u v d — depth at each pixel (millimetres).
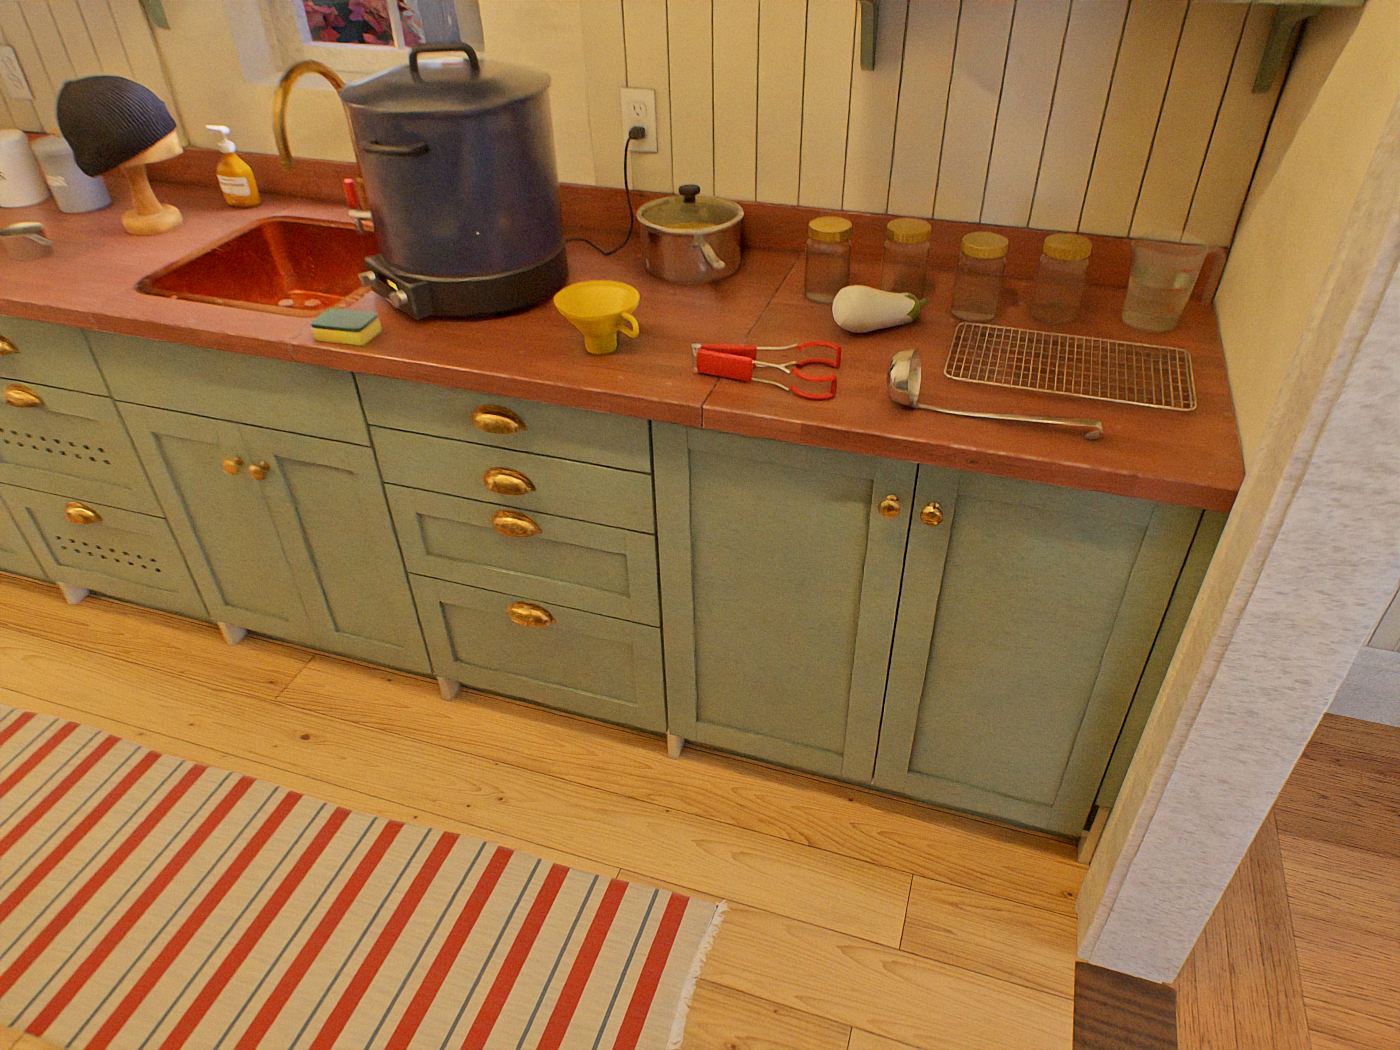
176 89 2156
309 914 1791
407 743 2115
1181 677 1350
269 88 2080
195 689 2252
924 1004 1647
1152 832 1458
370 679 2269
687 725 1952
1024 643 1565
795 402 1443
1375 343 959
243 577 2155
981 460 1344
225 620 2268
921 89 1662
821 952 1723
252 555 2095
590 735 2125
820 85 1710
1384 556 1086
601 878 1841
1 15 2172
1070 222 1713
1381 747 2065
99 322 1748
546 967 1704
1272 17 1451
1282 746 1287
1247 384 1376
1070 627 1517
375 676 2277
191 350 1766
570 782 2025
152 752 2100
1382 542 1077
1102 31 1530
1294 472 1068
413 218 1565
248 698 2227
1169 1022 1613
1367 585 1113
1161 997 1646
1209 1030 1605
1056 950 1719
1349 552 1096
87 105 1860
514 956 1720
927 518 1433
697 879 1841
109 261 1921
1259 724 1277
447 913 1788
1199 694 1287
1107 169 1644
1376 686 2064
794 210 1851
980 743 1731
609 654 1911
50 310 1771
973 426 1382
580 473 1642
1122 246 1702
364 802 1993
